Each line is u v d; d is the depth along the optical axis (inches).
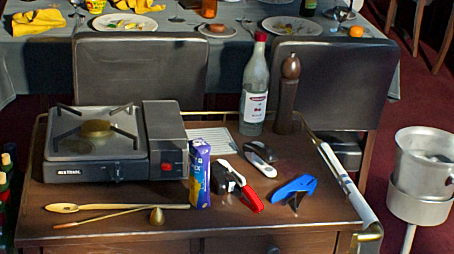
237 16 114.08
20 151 123.64
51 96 146.27
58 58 96.31
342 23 115.32
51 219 53.52
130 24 102.54
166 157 58.23
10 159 63.53
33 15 98.28
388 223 112.03
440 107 158.35
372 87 89.46
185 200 57.59
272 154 61.57
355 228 57.05
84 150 58.25
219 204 57.46
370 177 125.54
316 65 86.00
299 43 83.68
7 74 94.23
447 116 153.94
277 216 56.52
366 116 92.46
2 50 94.08
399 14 210.50
